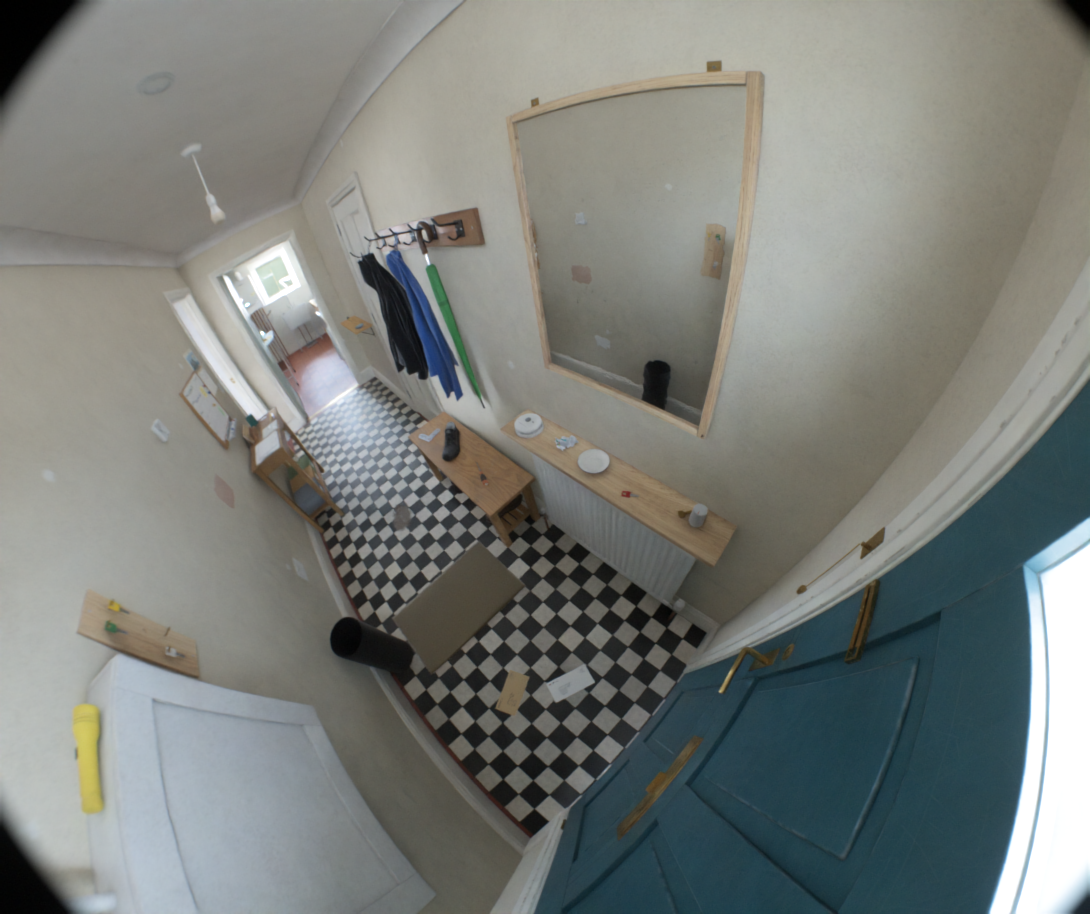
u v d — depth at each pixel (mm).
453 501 2195
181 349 1116
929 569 213
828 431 515
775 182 321
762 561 878
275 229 1908
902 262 262
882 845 64
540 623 1590
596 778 1037
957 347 256
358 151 898
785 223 355
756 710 430
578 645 1496
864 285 326
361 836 325
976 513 168
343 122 787
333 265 2251
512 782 1036
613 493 998
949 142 117
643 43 254
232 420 1491
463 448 1896
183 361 1103
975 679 91
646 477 1027
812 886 79
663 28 220
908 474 354
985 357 201
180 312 1533
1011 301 147
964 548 169
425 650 1495
